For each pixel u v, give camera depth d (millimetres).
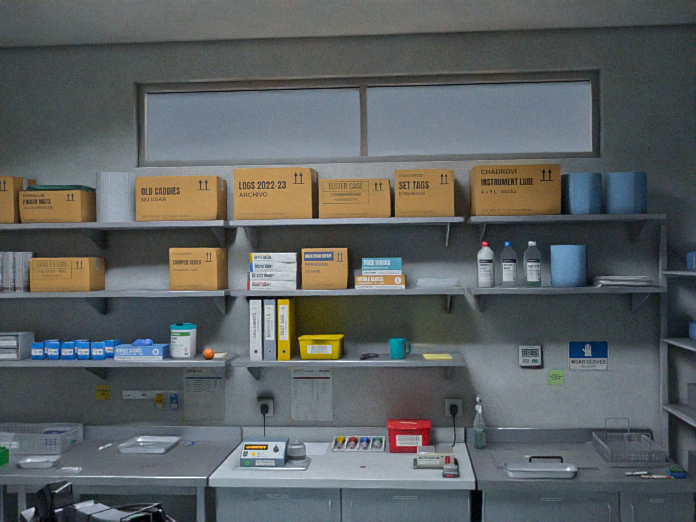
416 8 3612
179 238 4119
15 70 4182
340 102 4149
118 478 3434
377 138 4135
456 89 4101
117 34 3968
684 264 3919
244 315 4095
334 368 4058
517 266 3983
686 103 3912
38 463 3574
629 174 3694
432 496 3353
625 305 3943
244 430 4081
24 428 4119
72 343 3930
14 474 3489
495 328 3994
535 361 3952
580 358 3959
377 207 3766
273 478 3381
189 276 3864
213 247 4105
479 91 4092
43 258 3906
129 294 3834
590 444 3894
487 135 4090
